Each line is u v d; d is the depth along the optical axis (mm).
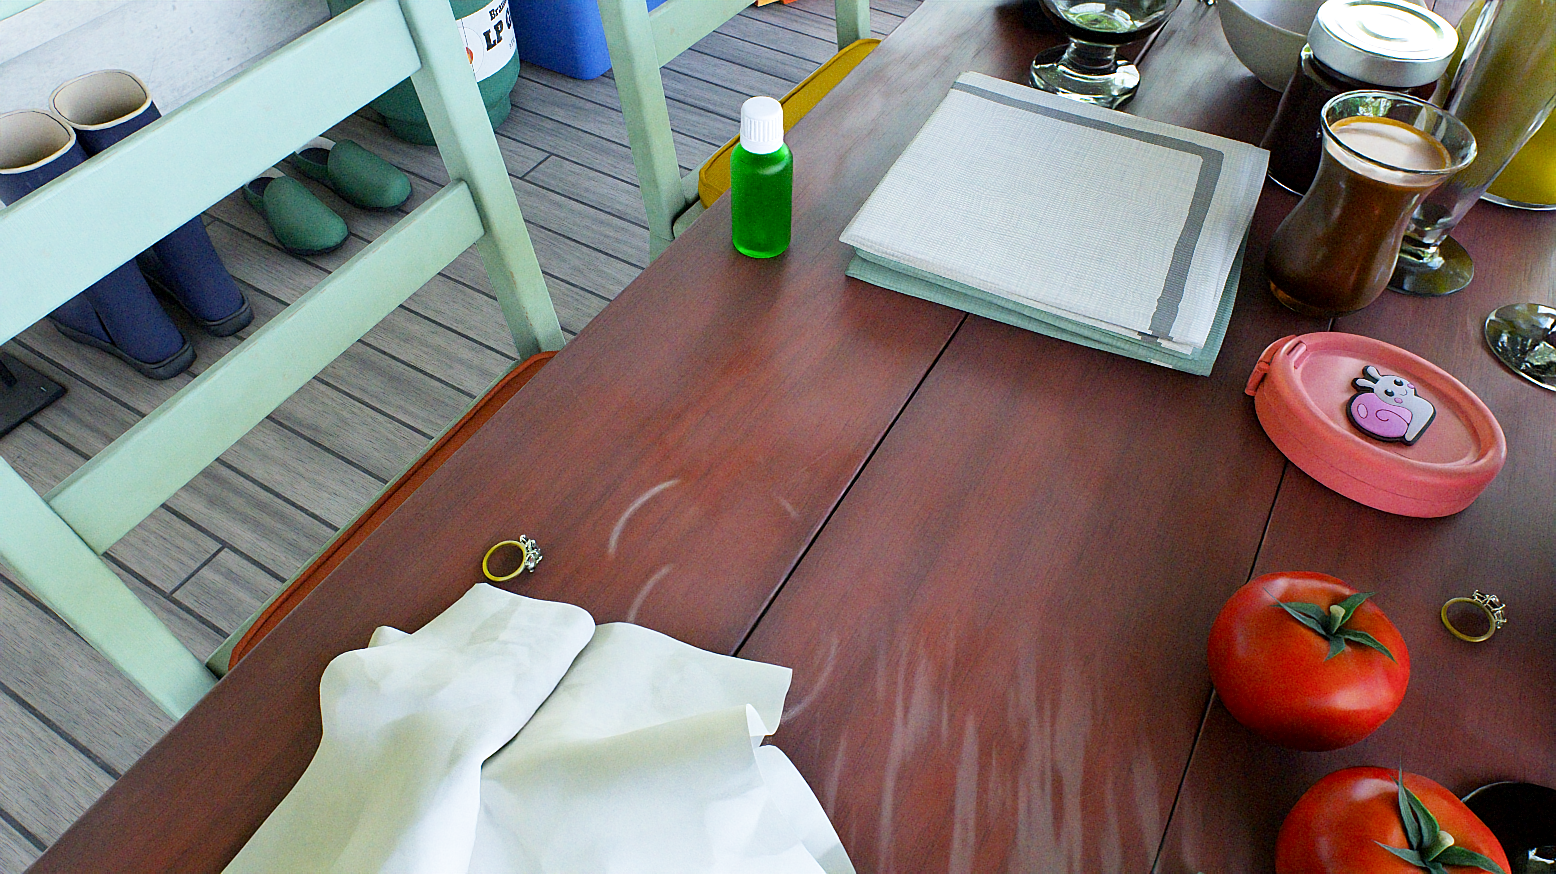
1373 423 448
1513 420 487
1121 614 415
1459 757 376
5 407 1448
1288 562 432
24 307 520
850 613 414
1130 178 575
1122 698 390
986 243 533
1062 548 436
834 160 620
